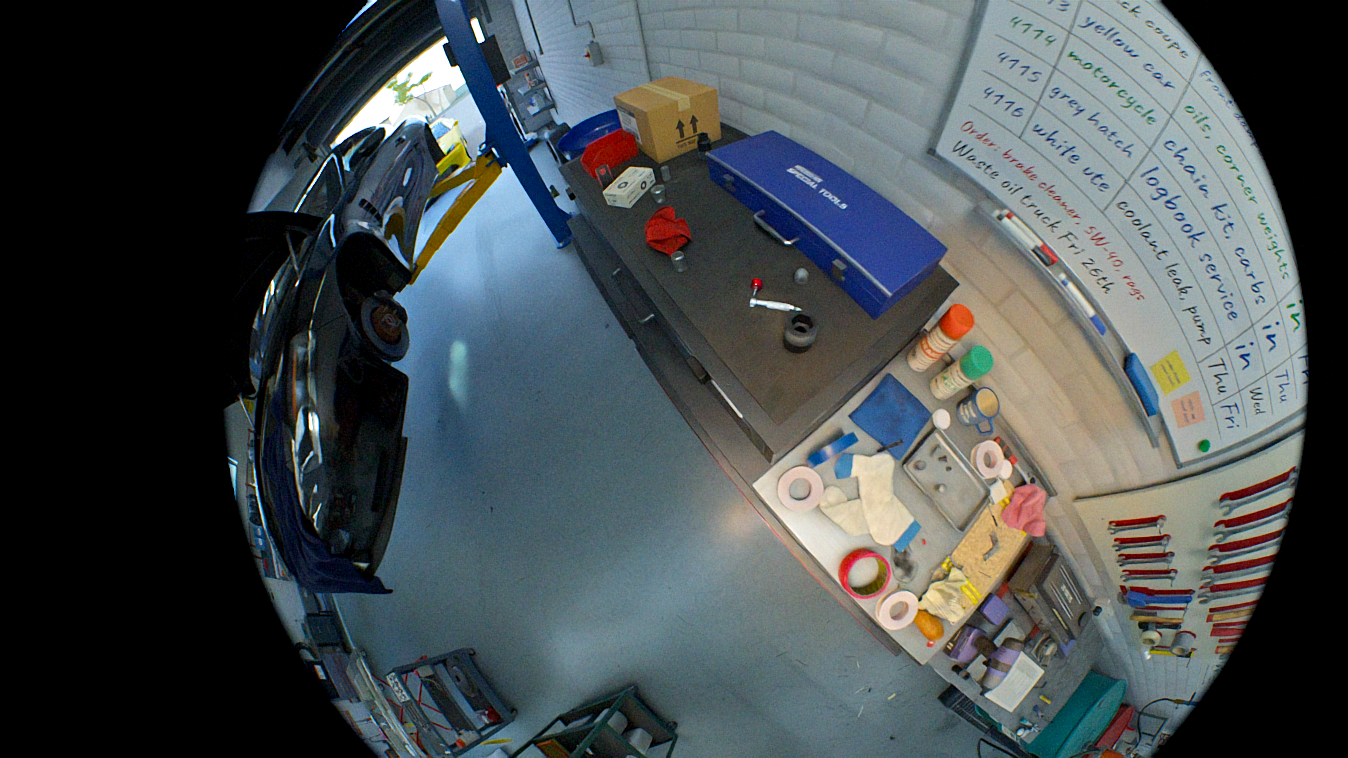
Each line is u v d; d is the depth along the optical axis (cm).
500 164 144.0
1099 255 29.8
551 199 195.9
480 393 182.3
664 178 71.2
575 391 185.0
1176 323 19.3
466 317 208.6
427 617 103.1
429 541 133.1
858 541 62.4
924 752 87.7
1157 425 27.1
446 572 126.5
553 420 177.4
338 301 32.7
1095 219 27.1
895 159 55.8
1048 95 20.4
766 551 153.9
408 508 139.4
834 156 68.6
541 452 169.3
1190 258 12.6
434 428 169.1
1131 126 11.5
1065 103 18.9
